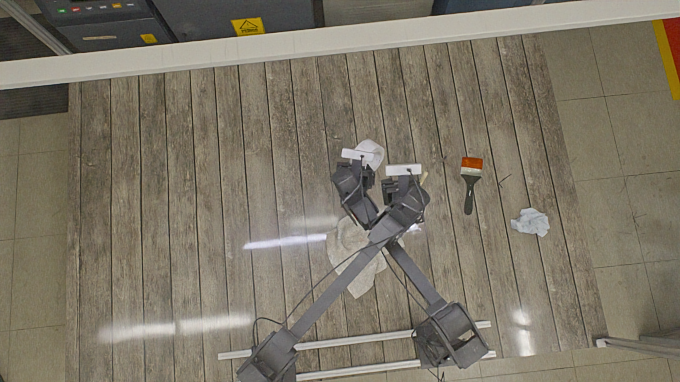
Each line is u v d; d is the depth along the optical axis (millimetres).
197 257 1690
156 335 1632
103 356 1617
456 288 1664
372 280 1654
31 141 2529
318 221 1717
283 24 1984
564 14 694
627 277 2366
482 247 1696
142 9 1852
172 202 1734
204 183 1749
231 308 1651
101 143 1784
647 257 2388
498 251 1692
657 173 2483
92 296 1661
